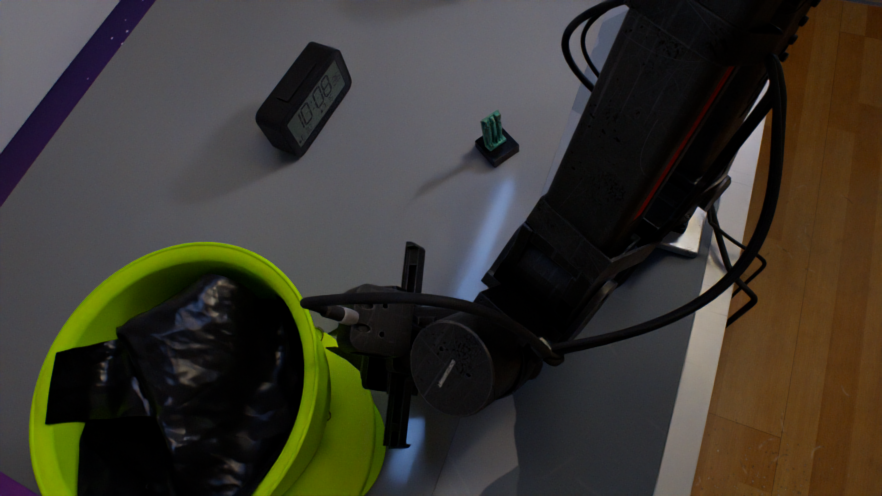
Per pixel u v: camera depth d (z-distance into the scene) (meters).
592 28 0.712
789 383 1.147
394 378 0.450
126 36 0.837
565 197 0.329
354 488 0.507
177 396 0.432
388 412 0.452
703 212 0.573
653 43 0.250
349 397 0.543
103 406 0.466
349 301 0.317
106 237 0.678
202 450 0.435
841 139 1.367
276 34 0.788
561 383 0.534
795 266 1.249
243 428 0.459
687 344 0.532
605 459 0.500
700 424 0.503
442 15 0.758
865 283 1.211
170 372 0.435
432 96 0.701
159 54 0.805
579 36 0.709
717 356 0.527
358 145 0.684
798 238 1.276
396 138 0.681
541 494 0.495
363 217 0.640
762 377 1.160
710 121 0.377
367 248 0.622
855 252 1.243
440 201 0.634
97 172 0.725
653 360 0.531
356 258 0.618
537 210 0.347
